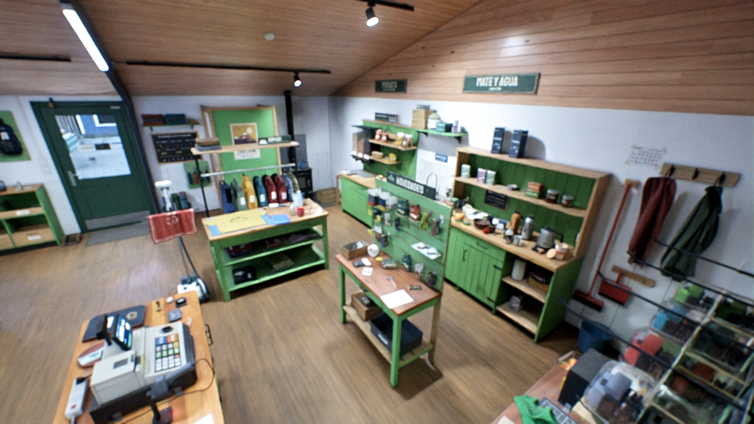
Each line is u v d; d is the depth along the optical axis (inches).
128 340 60.54
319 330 123.92
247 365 107.78
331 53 168.68
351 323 127.88
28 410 91.83
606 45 99.02
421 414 92.24
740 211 82.39
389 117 197.24
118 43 126.20
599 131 105.40
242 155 204.64
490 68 134.33
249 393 97.88
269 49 152.30
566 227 120.57
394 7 123.54
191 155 222.63
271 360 109.90
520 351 115.19
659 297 100.90
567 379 57.56
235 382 101.48
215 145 146.33
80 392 58.16
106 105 188.42
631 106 96.91
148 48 133.95
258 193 160.65
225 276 148.49
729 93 79.82
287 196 177.32
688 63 84.80
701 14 81.05
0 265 165.65
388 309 93.08
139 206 216.01
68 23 107.36
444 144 165.70
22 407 92.66
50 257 174.07
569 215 118.68
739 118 79.29
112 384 53.26
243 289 148.61
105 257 174.85
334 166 284.38
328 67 191.35
